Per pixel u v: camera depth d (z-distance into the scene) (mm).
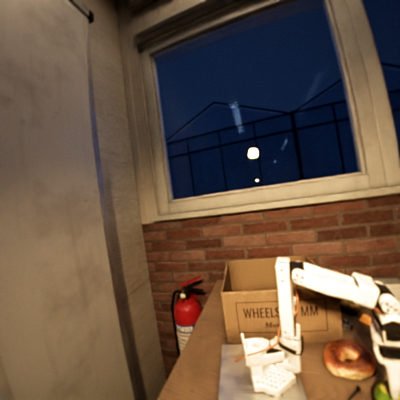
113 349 703
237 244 921
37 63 563
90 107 764
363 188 765
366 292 266
